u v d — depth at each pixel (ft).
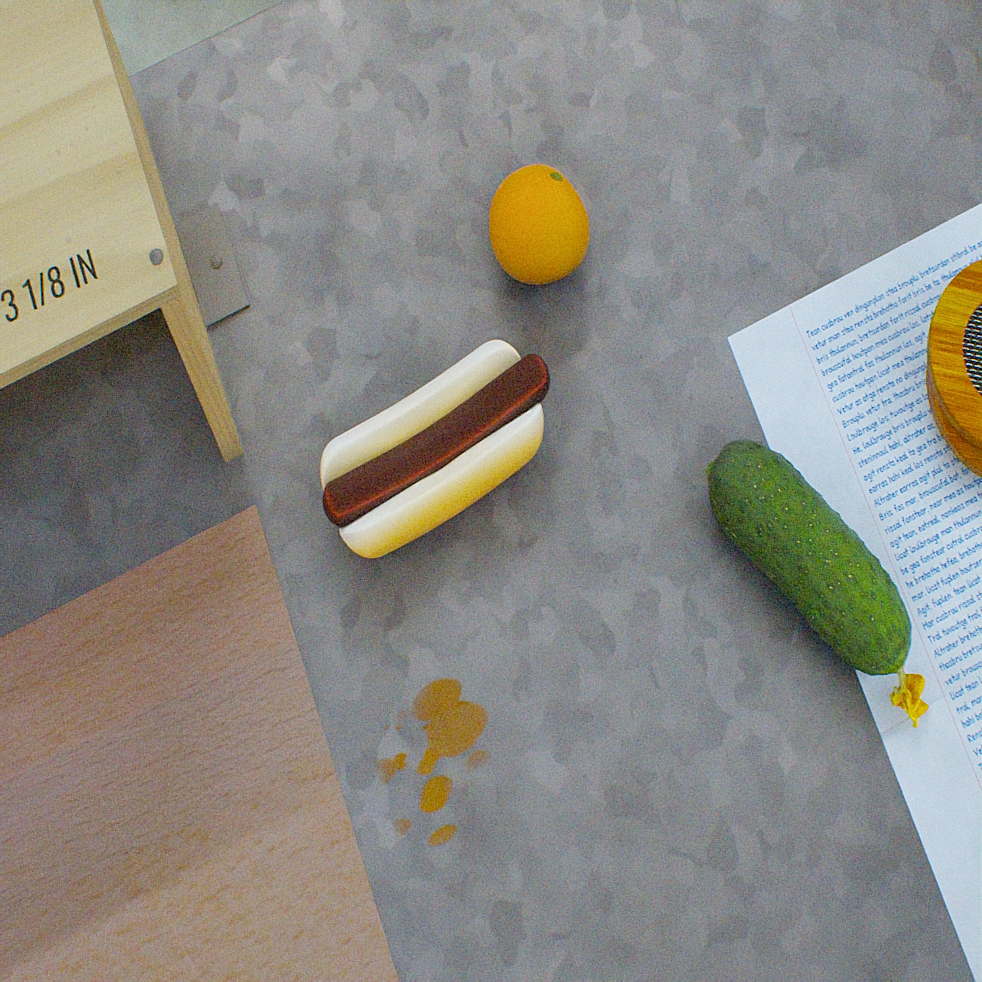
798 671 3.238
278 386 3.412
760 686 3.233
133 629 3.293
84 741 3.241
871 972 3.097
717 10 3.593
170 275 2.753
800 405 3.369
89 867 3.182
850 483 3.327
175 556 3.327
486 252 3.471
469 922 3.140
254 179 3.527
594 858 3.162
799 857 3.152
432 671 3.259
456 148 3.531
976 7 3.578
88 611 3.304
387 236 3.486
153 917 3.155
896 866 3.143
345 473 3.219
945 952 3.102
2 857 3.191
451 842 3.177
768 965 3.105
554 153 3.522
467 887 3.156
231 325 3.447
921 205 3.469
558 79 3.564
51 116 2.830
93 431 3.399
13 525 3.355
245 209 3.510
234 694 3.255
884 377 3.379
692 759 3.203
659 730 3.218
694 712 3.224
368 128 3.548
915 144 3.503
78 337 2.740
